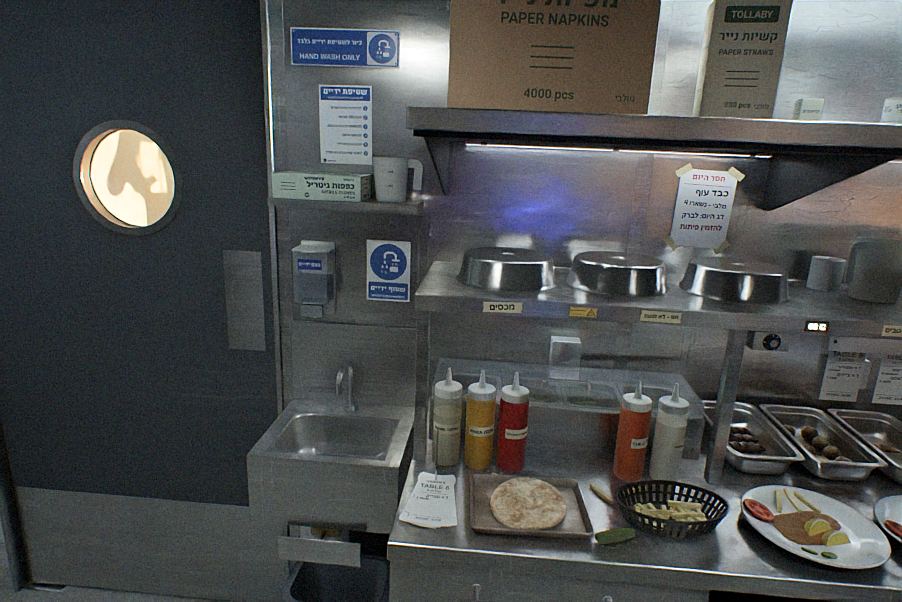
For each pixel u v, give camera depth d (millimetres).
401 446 1570
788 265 1611
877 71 1469
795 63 1479
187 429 1940
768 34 1047
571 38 1163
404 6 1520
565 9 1150
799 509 1250
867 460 1427
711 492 1254
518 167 1602
